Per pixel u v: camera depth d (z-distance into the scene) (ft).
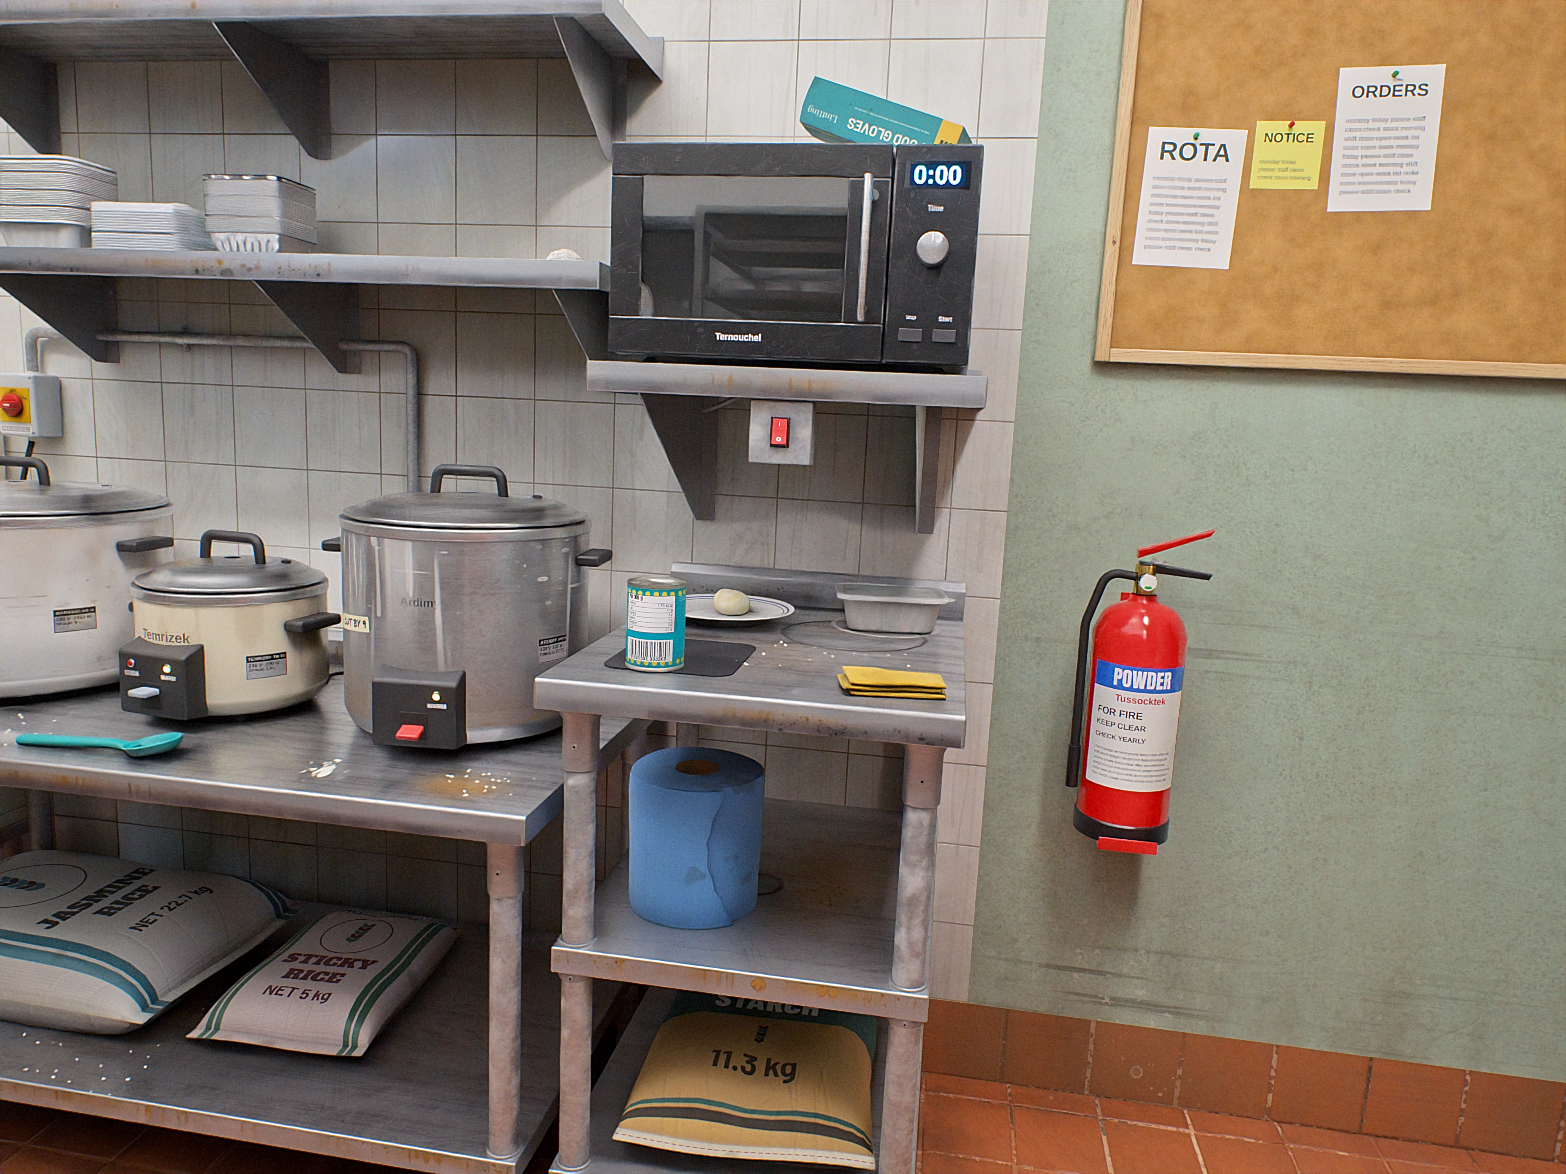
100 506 5.523
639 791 4.606
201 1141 5.546
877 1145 4.804
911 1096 4.260
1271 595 5.681
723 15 5.701
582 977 4.408
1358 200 5.278
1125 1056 6.204
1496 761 5.617
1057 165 5.536
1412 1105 5.967
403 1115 4.854
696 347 4.615
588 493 6.234
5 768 4.630
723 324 4.580
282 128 6.209
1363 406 5.465
